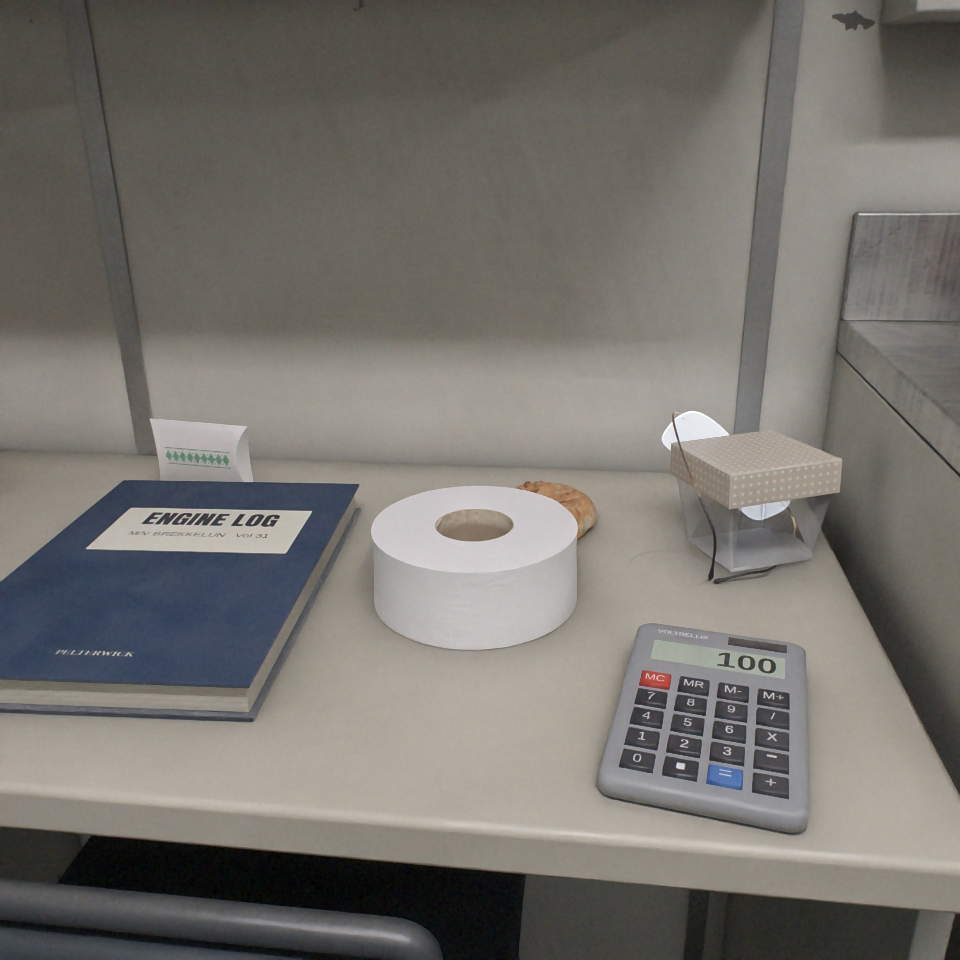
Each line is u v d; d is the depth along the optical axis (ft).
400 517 2.076
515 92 2.480
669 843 1.380
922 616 1.854
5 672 1.683
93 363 2.954
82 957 1.533
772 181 2.472
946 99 2.351
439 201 2.616
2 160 2.740
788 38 2.339
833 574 2.175
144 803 1.487
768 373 2.678
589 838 1.395
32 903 1.531
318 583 2.149
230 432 2.648
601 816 1.429
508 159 2.548
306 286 2.763
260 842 1.484
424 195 2.615
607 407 2.782
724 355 2.675
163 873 2.467
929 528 1.833
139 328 2.887
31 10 2.566
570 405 2.795
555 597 1.928
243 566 2.075
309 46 2.505
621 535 2.396
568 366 2.749
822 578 2.157
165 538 2.222
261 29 2.505
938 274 2.472
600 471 2.835
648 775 1.457
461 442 2.889
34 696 1.704
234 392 2.927
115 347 2.923
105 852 2.541
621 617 2.001
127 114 2.640
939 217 2.418
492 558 1.875
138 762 1.567
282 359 2.863
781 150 2.440
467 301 2.715
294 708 1.706
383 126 2.559
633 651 1.768
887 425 2.124
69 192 2.750
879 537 2.153
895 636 2.015
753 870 1.372
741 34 2.357
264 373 2.888
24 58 2.618
